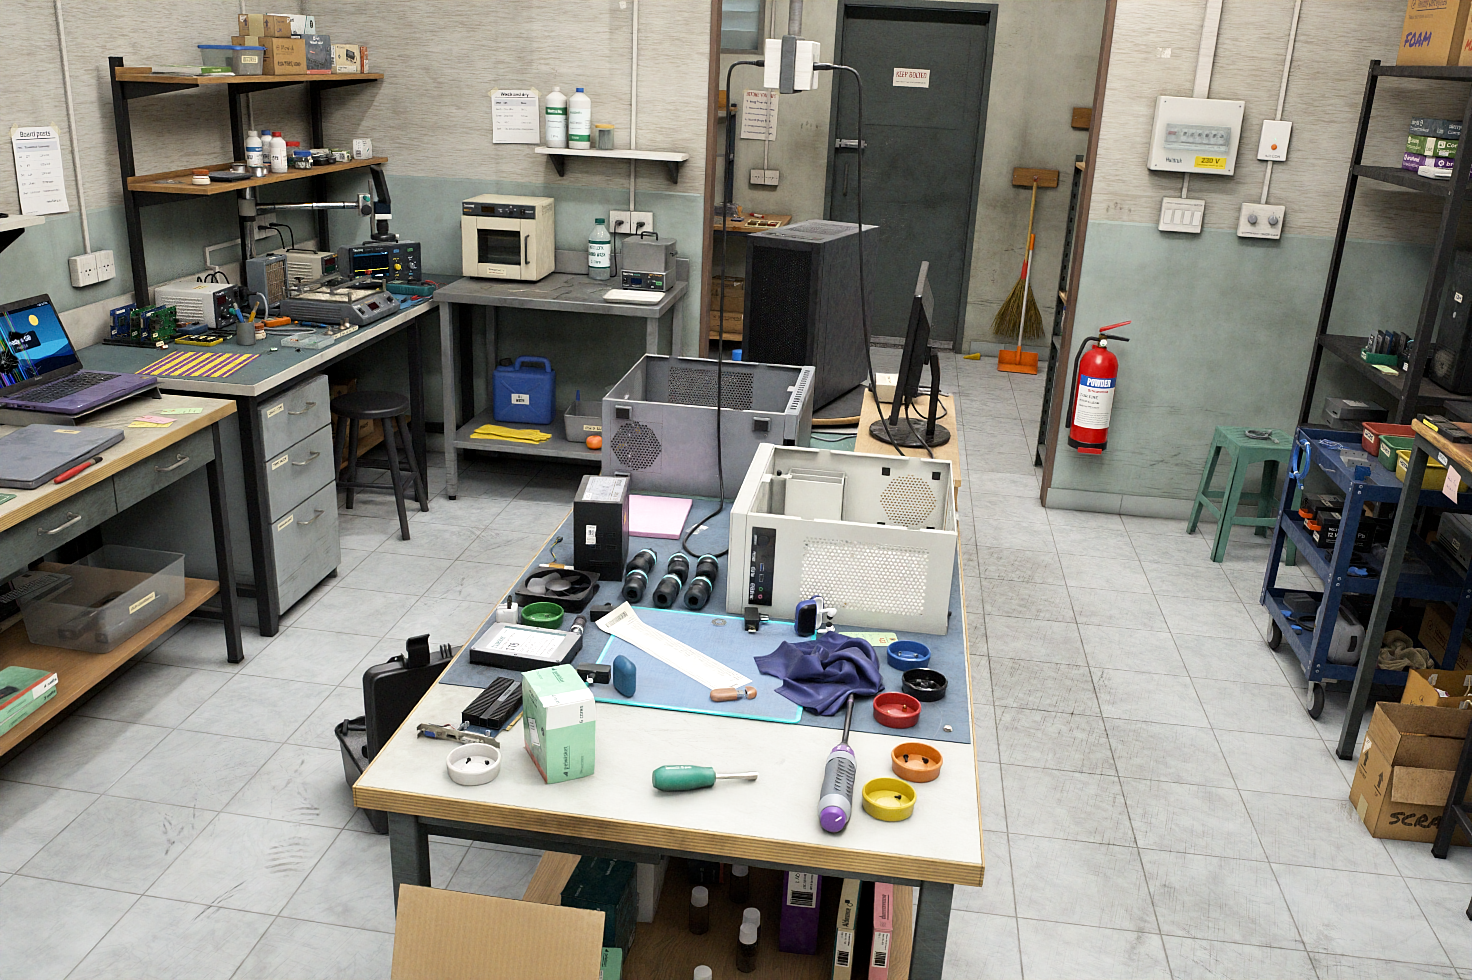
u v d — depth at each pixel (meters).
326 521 3.788
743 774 1.567
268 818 2.699
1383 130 4.260
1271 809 2.923
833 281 3.040
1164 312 4.581
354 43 4.663
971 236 7.207
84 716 3.055
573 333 4.935
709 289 4.857
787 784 1.570
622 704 1.740
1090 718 3.305
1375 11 4.136
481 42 4.596
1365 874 2.691
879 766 1.621
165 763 2.879
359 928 2.378
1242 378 4.622
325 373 5.058
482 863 2.592
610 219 4.727
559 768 1.539
